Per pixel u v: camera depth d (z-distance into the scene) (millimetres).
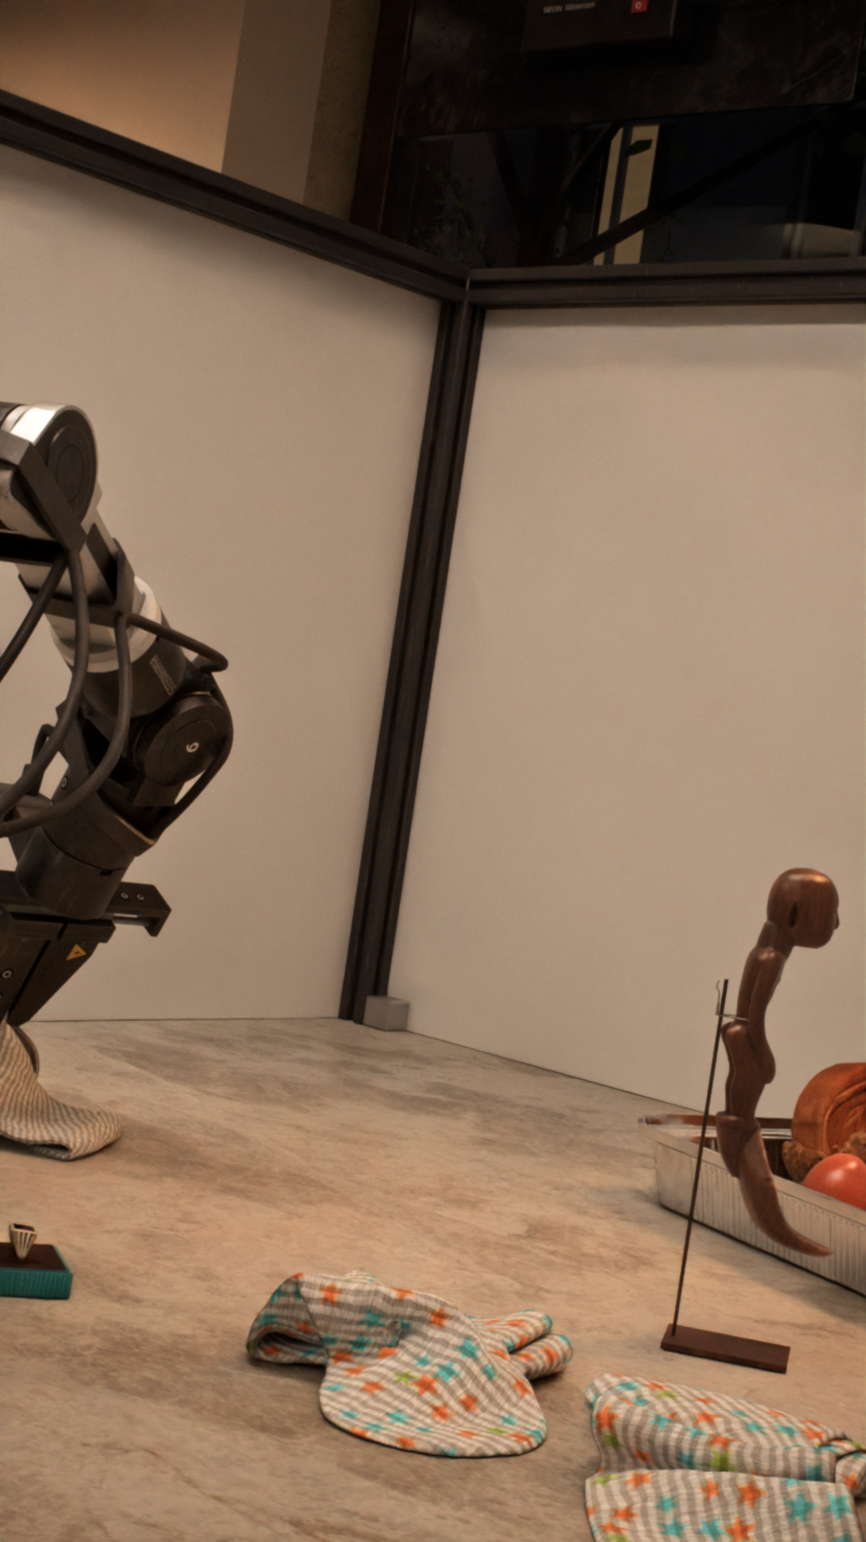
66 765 1724
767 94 1994
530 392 1936
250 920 1894
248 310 1805
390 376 1938
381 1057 1805
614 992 1828
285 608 1878
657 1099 1792
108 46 2479
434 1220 1252
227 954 1879
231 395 1803
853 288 1693
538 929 1885
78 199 1664
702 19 2046
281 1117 1489
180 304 1751
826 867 1705
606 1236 1275
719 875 1768
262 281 1812
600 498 1876
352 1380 903
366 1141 1450
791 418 1757
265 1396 897
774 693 1748
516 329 1952
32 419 984
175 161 1691
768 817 1742
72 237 1665
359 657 1953
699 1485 809
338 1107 1556
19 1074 1305
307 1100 1565
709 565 1798
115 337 1707
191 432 1776
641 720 1830
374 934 1969
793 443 1754
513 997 1897
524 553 1926
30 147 1602
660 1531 795
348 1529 766
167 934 1825
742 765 1762
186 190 1702
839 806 1701
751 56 2008
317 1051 1788
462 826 1949
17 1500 748
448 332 1969
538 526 1918
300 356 1854
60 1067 1554
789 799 1731
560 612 1895
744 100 2010
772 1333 1112
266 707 1876
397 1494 807
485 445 1965
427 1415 884
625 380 1868
